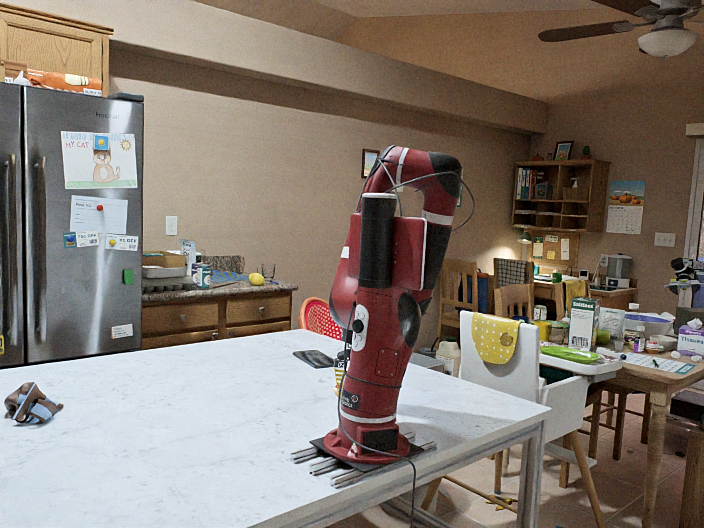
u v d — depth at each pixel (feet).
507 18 19.447
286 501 3.877
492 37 19.912
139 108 7.803
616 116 16.865
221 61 10.865
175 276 9.232
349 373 4.483
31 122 6.974
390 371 4.377
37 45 8.400
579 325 8.816
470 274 16.229
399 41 23.156
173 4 10.147
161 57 10.575
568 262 18.094
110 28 9.013
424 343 16.544
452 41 21.193
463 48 20.837
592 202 16.639
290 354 7.578
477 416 5.636
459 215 16.947
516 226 18.365
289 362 7.202
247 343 8.046
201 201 11.500
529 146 18.959
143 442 4.690
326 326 10.646
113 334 7.904
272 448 4.692
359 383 4.400
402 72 14.014
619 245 16.935
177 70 10.881
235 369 6.802
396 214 15.200
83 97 7.326
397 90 13.971
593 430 10.477
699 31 15.182
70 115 7.250
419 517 7.151
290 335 8.643
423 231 4.177
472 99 15.892
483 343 7.317
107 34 9.051
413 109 14.962
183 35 10.327
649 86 16.157
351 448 4.390
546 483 9.749
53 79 7.481
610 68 16.945
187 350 7.536
